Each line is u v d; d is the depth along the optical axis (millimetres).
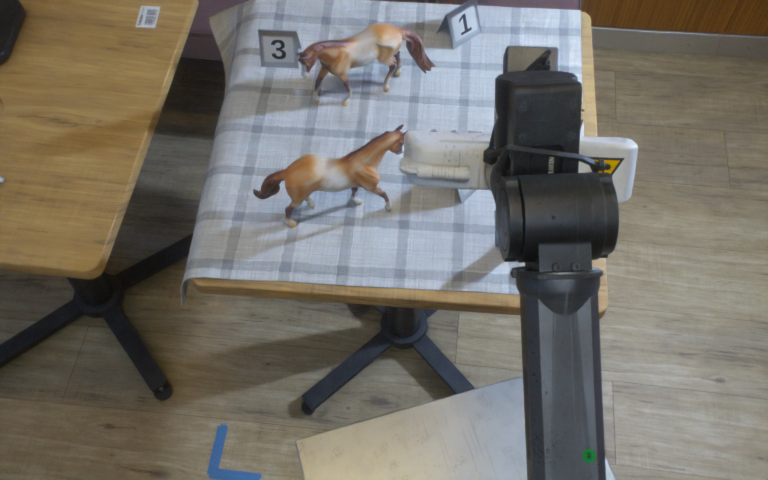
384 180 1308
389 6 1508
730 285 2047
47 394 1917
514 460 1045
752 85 2381
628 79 2401
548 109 581
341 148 1343
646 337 1976
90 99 1403
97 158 1338
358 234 1257
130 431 1868
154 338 1986
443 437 1060
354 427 1068
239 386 1920
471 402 1084
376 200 1288
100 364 1953
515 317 2005
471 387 1865
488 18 1490
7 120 1379
